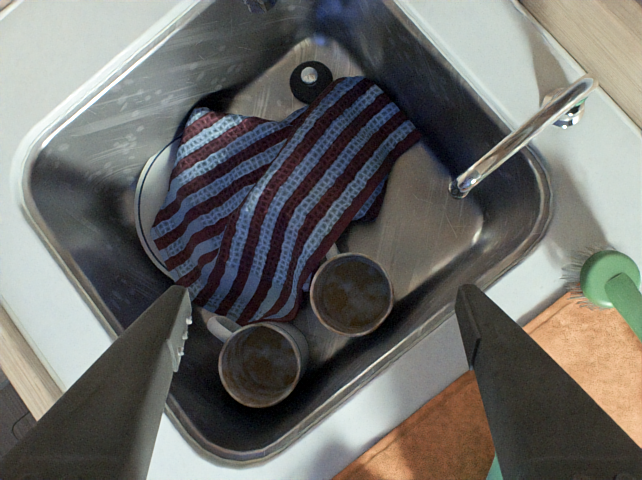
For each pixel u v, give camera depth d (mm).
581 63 438
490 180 548
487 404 145
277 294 606
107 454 120
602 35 394
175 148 642
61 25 497
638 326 380
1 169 492
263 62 633
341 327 567
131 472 124
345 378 483
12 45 501
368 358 489
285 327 567
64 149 529
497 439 137
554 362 142
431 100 537
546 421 125
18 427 1413
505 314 158
